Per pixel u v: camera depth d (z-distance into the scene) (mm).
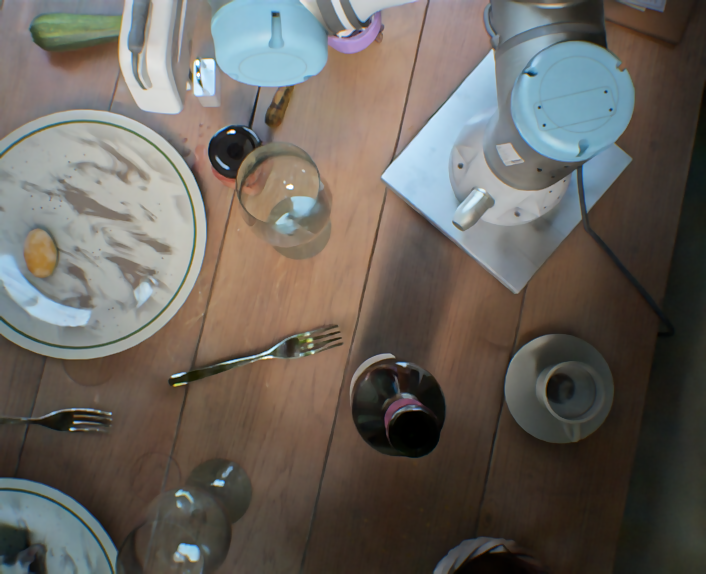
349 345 662
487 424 656
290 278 667
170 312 641
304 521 650
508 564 640
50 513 632
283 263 668
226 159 606
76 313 655
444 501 650
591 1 474
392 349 661
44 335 643
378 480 652
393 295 665
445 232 655
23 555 625
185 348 662
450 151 660
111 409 658
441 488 651
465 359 660
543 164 491
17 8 689
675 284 751
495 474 652
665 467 683
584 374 627
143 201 666
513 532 648
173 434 656
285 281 667
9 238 662
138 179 666
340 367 661
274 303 666
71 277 661
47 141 659
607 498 650
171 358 662
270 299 666
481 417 656
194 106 681
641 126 678
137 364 661
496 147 534
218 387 660
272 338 663
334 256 669
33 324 645
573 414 623
